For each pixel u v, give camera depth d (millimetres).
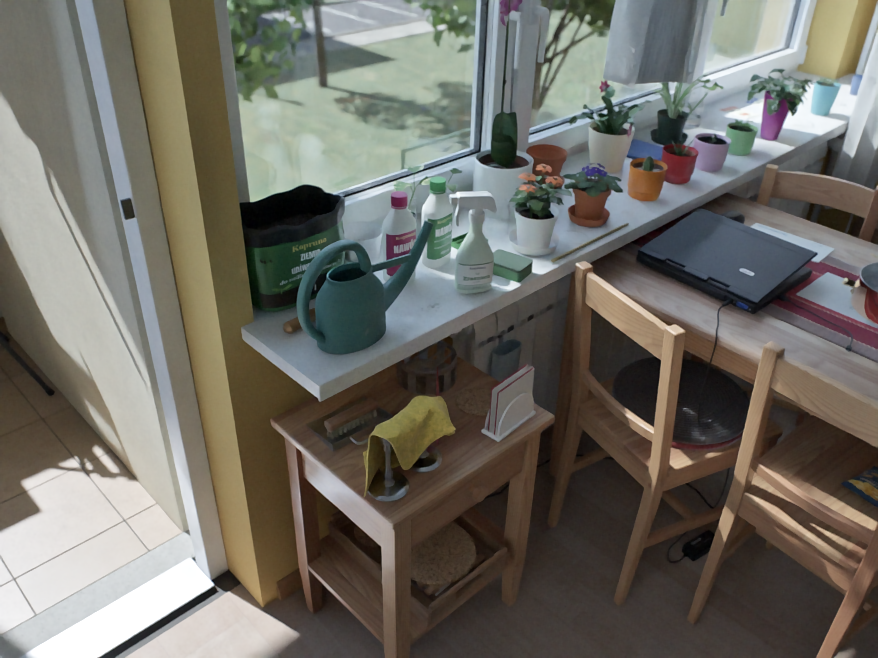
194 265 1508
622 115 2262
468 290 1687
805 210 3235
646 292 1878
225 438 1737
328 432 1605
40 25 1568
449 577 1780
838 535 1641
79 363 2357
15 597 2000
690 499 2346
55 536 2170
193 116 1309
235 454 1727
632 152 2416
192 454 1830
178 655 1875
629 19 1550
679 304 1836
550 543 2191
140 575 2068
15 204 2223
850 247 2105
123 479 2359
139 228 1502
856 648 1936
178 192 1438
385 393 1738
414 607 1736
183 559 2115
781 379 1526
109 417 2331
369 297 1464
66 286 2146
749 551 2185
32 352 2806
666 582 2089
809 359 1660
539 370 2236
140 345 1856
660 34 1547
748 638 1952
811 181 2280
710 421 1900
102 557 2113
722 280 1853
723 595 2059
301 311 1413
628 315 1660
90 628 1924
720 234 2004
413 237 1680
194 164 1348
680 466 1805
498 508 2297
